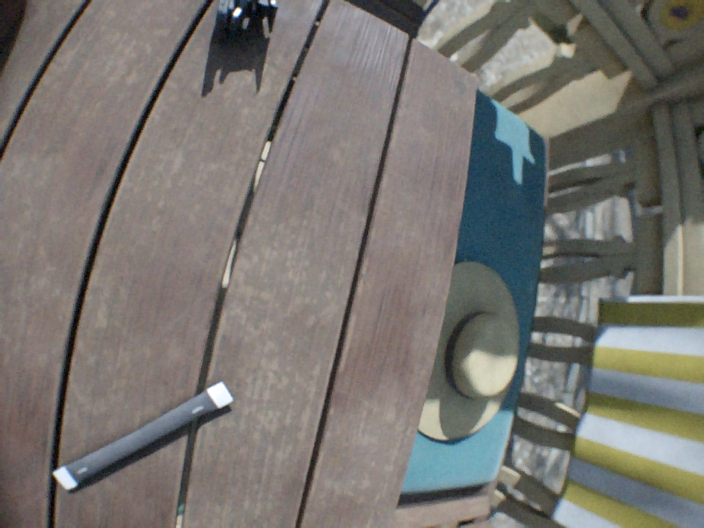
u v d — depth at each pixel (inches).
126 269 5.72
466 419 26.62
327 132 7.71
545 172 34.99
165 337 5.95
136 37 5.88
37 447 4.57
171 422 5.60
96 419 5.18
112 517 5.00
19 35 4.69
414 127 8.78
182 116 6.32
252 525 6.24
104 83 5.60
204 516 5.83
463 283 27.10
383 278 8.04
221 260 6.54
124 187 5.77
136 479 5.35
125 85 5.80
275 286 6.98
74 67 5.29
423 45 9.25
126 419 5.45
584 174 36.19
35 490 4.40
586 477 23.91
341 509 7.14
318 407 7.16
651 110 27.52
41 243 5.00
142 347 5.74
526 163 33.22
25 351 4.70
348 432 7.39
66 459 4.79
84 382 5.17
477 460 27.98
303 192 7.38
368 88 8.28
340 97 7.92
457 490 29.23
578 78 30.81
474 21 28.48
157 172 6.07
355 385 7.55
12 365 4.55
